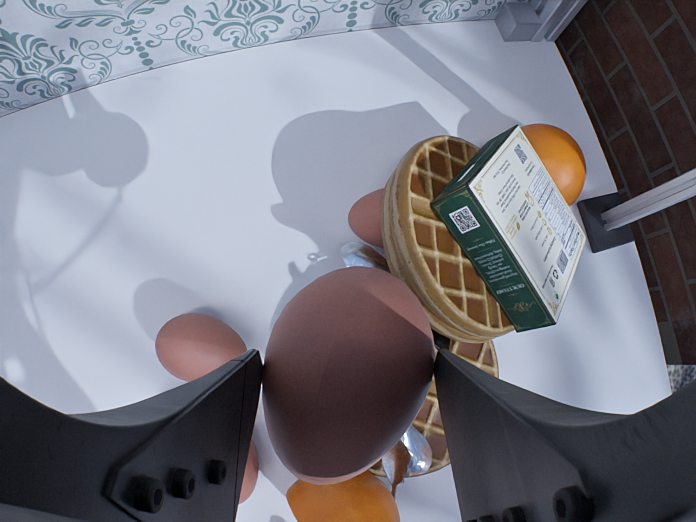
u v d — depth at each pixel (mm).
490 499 88
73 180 400
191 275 395
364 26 463
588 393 413
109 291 383
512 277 312
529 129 407
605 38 753
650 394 420
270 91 440
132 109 421
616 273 443
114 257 390
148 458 62
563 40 877
